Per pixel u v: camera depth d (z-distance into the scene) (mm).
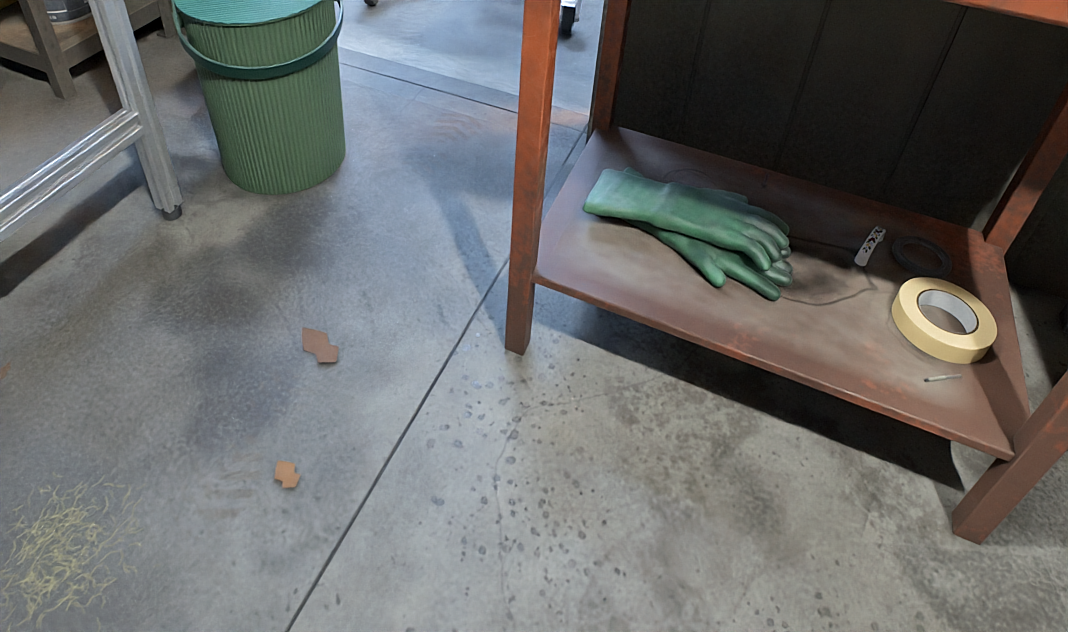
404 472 959
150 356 1101
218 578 851
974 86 1096
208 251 1279
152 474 952
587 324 1157
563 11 1872
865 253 1015
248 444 988
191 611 822
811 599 836
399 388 1061
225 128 1321
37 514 907
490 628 813
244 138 1317
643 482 950
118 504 919
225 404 1037
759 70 1246
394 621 818
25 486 936
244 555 872
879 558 872
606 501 930
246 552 875
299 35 1219
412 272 1243
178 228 1326
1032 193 994
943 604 831
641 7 1285
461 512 917
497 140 1547
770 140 1309
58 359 1094
